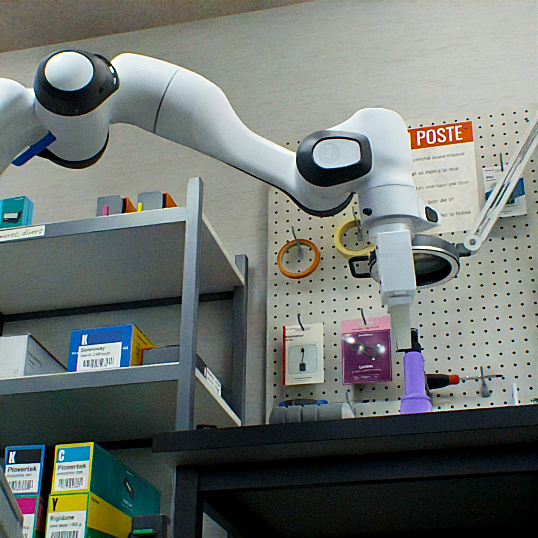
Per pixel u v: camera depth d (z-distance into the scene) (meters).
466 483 1.720
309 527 1.978
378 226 1.624
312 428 1.548
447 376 2.124
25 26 2.799
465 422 1.496
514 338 2.166
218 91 1.671
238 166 1.746
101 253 2.234
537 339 2.153
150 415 2.150
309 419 1.582
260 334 2.335
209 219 2.497
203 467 1.645
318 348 2.229
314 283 2.333
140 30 2.806
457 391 2.148
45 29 2.808
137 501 2.088
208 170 2.558
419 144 2.419
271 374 2.265
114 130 2.683
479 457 1.546
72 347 2.041
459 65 2.510
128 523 2.025
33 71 2.837
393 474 1.567
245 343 2.309
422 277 2.072
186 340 1.958
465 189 2.341
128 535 2.019
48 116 1.599
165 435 1.601
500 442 1.538
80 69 1.567
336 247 2.328
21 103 1.614
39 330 2.481
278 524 1.961
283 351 2.246
